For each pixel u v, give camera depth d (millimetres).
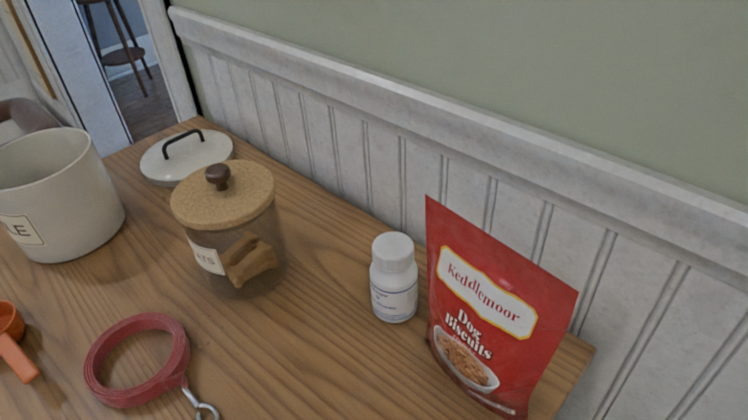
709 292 383
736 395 410
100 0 2230
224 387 474
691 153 344
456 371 434
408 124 532
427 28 462
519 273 335
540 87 408
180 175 745
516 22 393
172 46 865
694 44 307
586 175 400
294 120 720
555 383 458
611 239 428
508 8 391
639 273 424
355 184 689
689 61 315
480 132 459
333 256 611
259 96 760
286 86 685
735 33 287
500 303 356
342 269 592
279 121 755
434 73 485
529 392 391
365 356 494
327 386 470
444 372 475
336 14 543
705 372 425
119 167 803
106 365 499
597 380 534
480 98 460
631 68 345
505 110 446
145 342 520
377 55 530
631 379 495
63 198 578
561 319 324
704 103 321
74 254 622
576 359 476
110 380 484
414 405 449
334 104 623
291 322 533
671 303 415
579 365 471
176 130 892
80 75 1893
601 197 404
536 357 361
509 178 475
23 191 546
